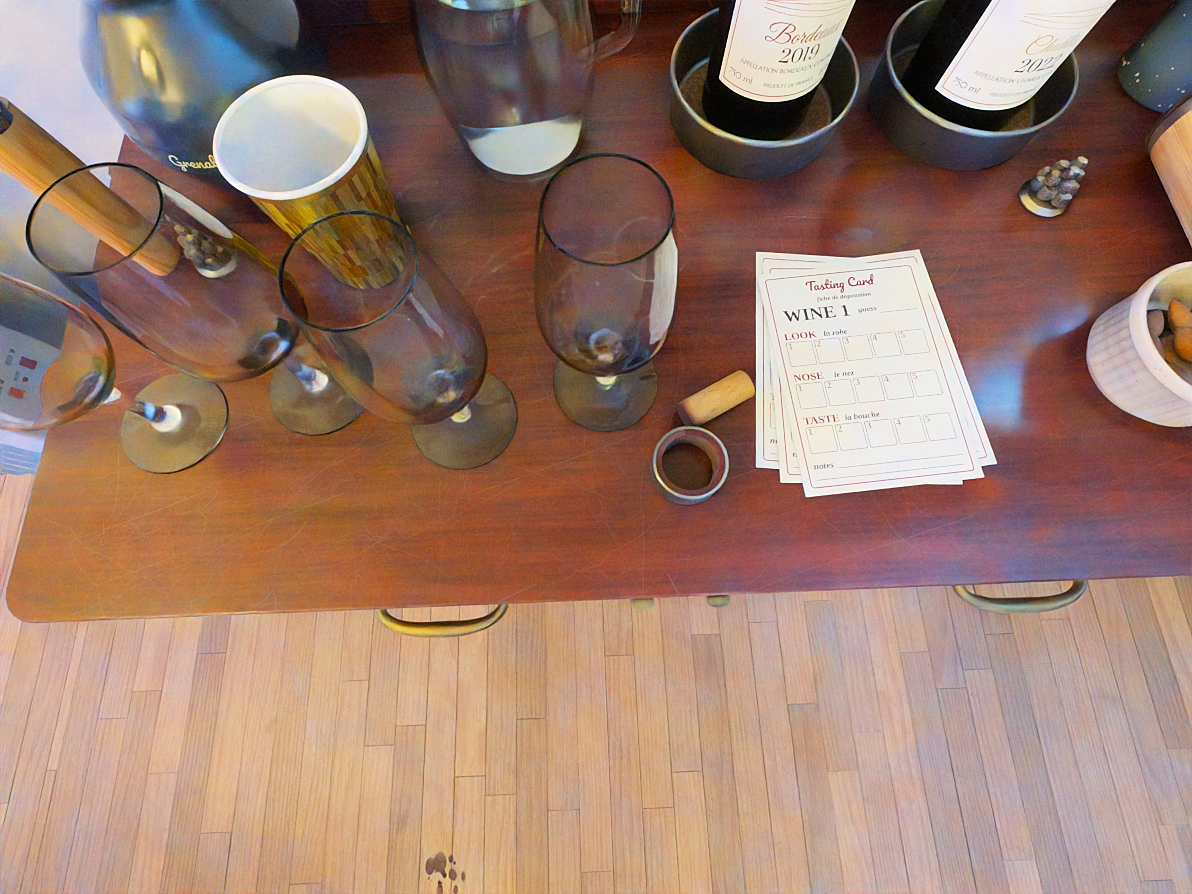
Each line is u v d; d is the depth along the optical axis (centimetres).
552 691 101.7
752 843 94.5
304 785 97.8
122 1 27.1
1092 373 32.7
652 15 41.7
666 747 98.9
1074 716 99.6
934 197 36.7
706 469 31.6
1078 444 31.7
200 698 102.1
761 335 33.9
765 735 99.2
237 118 27.8
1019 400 32.5
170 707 101.7
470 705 101.2
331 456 32.0
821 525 30.6
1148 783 96.4
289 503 31.3
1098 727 99.1
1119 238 35.6
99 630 105.8
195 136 31.1
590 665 103.0
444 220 36.6
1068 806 95.6
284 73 31.4
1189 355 29.4
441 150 38.3
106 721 101.2
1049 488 31.0
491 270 35.5
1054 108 35.8
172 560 30.4
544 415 32.6
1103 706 100.0
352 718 100.8
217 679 103.0
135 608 29.7
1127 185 36.8
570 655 103.5
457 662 103.4
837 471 31.2
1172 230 35.8
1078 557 29.9
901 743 98.6
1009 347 33.5
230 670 103.4
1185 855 93.3
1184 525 30.3
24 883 94.1
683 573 29.9
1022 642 103.2
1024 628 103.9
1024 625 104.1
